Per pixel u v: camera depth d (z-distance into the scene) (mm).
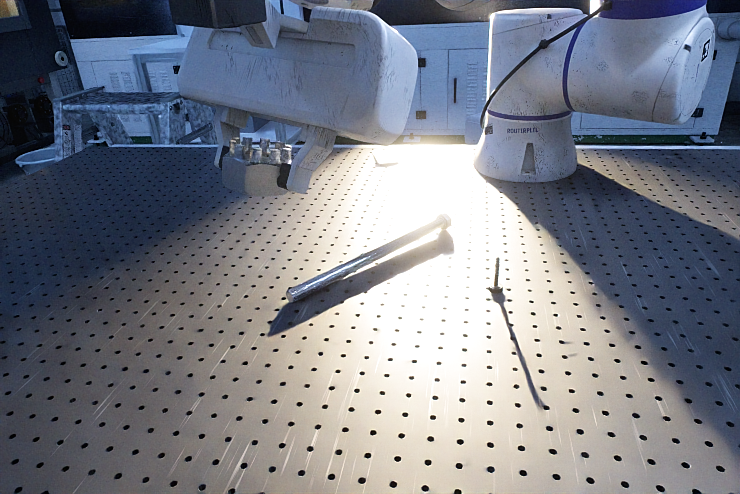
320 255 767
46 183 1121
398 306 640
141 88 3015
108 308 671
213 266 755
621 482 410
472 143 2107
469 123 2085
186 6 310
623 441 444
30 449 470
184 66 419
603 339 564
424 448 449
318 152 364
